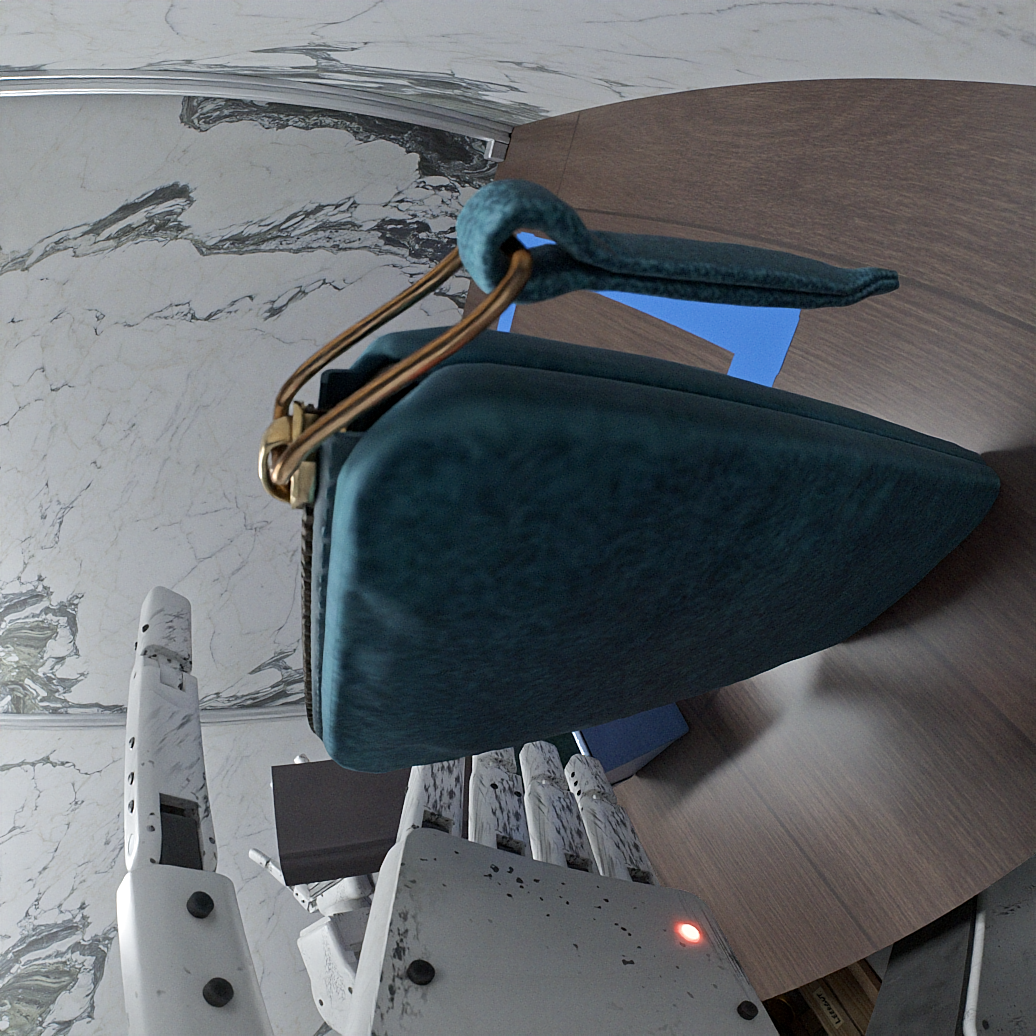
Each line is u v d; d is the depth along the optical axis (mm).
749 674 132
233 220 390
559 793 156
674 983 72
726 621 81
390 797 399
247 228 401
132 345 406
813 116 164
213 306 427
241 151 356
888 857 146
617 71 228
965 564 134
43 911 351
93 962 335
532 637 59
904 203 139
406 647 54
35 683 528
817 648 150
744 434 51
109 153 297
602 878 102
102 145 290
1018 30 67
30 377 363
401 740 78
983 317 121
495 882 88
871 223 153
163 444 475
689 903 100
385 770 97
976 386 127
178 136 320
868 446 67
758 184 199
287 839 322
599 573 54
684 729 251
